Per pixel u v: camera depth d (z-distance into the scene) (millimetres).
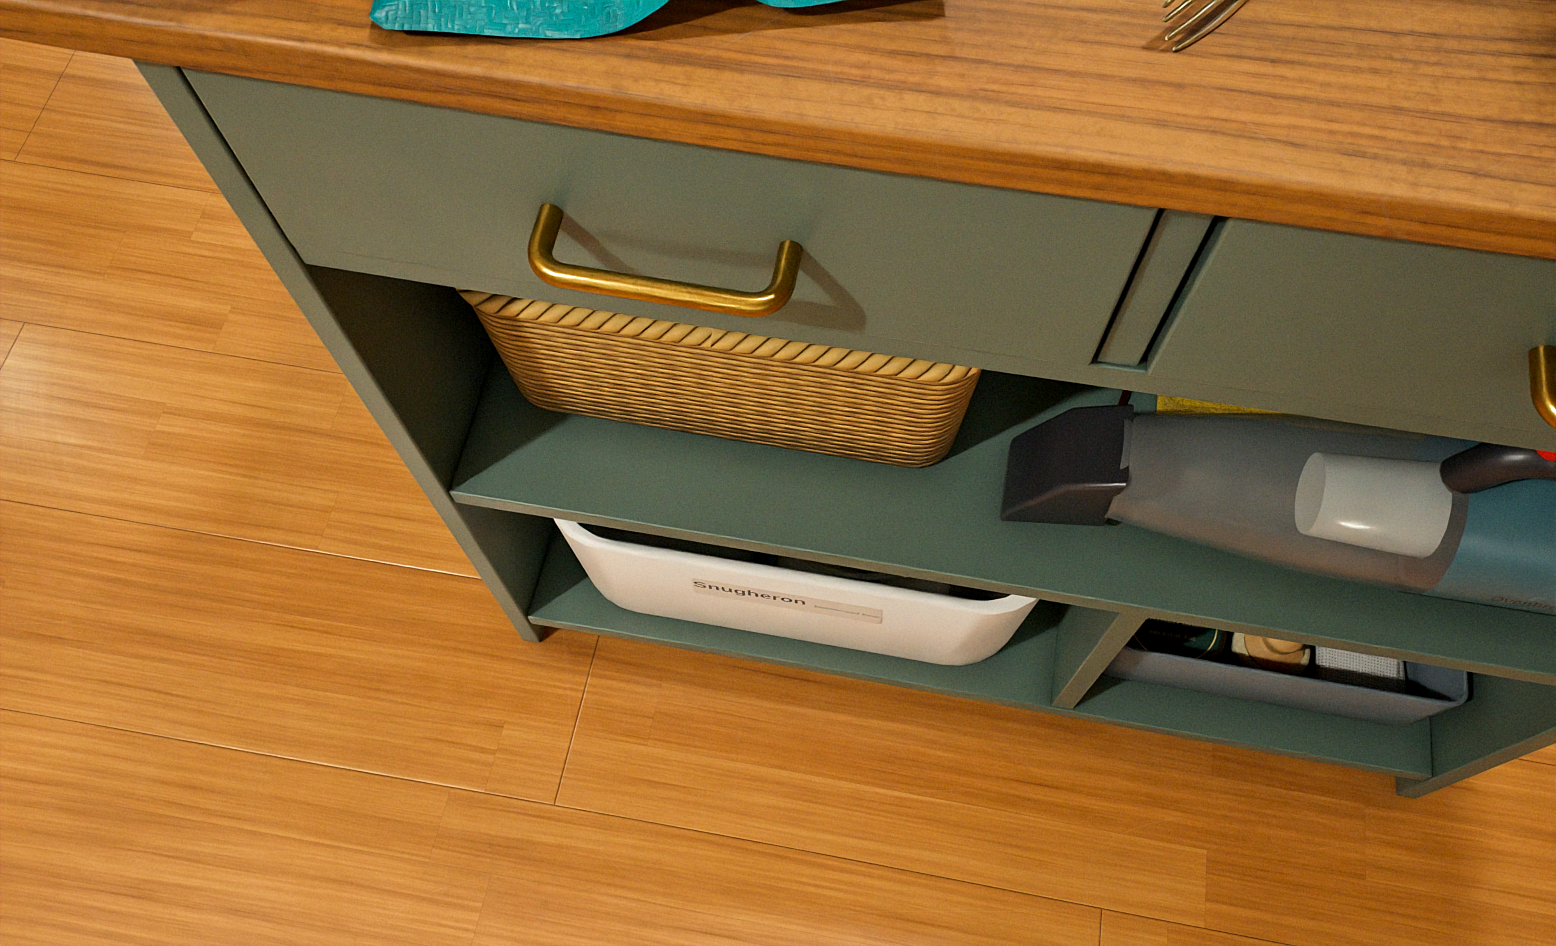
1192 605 793
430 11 424
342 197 525
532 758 1088
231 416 1231
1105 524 817
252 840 1060
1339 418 550
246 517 1186
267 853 1055
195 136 508
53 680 1119
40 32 451
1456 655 779
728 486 829
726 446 842
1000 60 428
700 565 914
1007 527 816
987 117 418
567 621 1067
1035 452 797
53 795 1077
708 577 935
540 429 848
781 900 1038
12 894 1043
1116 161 411
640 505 823
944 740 1093
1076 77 425
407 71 433
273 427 1226
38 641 1135
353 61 433
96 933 1030
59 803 1074
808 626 1010
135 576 1161
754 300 482
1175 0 439
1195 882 1044
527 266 547
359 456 1213
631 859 1052
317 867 1050
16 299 1289
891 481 830
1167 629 1029
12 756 1091
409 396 738
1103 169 414
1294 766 1084
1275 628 787
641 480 831
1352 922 1031
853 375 719
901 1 440
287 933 1029
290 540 1176
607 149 463
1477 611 791
